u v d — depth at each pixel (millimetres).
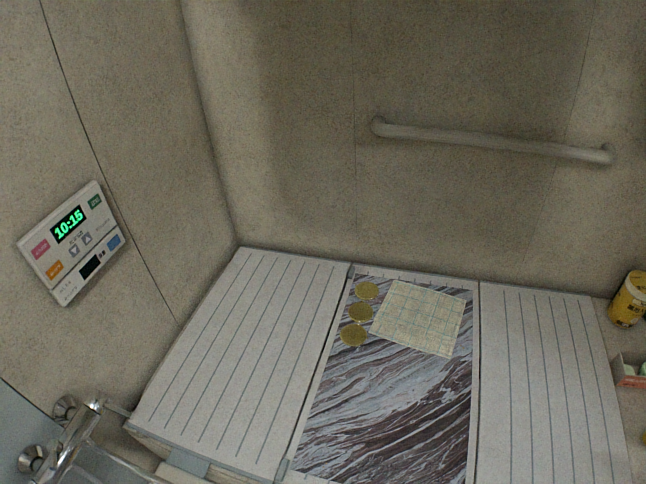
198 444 696
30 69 448
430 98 749
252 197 1092
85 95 567
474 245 962
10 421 462
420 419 712
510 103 696
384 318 937
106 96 615
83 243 600
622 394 680
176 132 846
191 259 988
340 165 931
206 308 1013
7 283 466
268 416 747
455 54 671
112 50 601
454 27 636
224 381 823
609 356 768
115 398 724
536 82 649
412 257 1058
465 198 880
